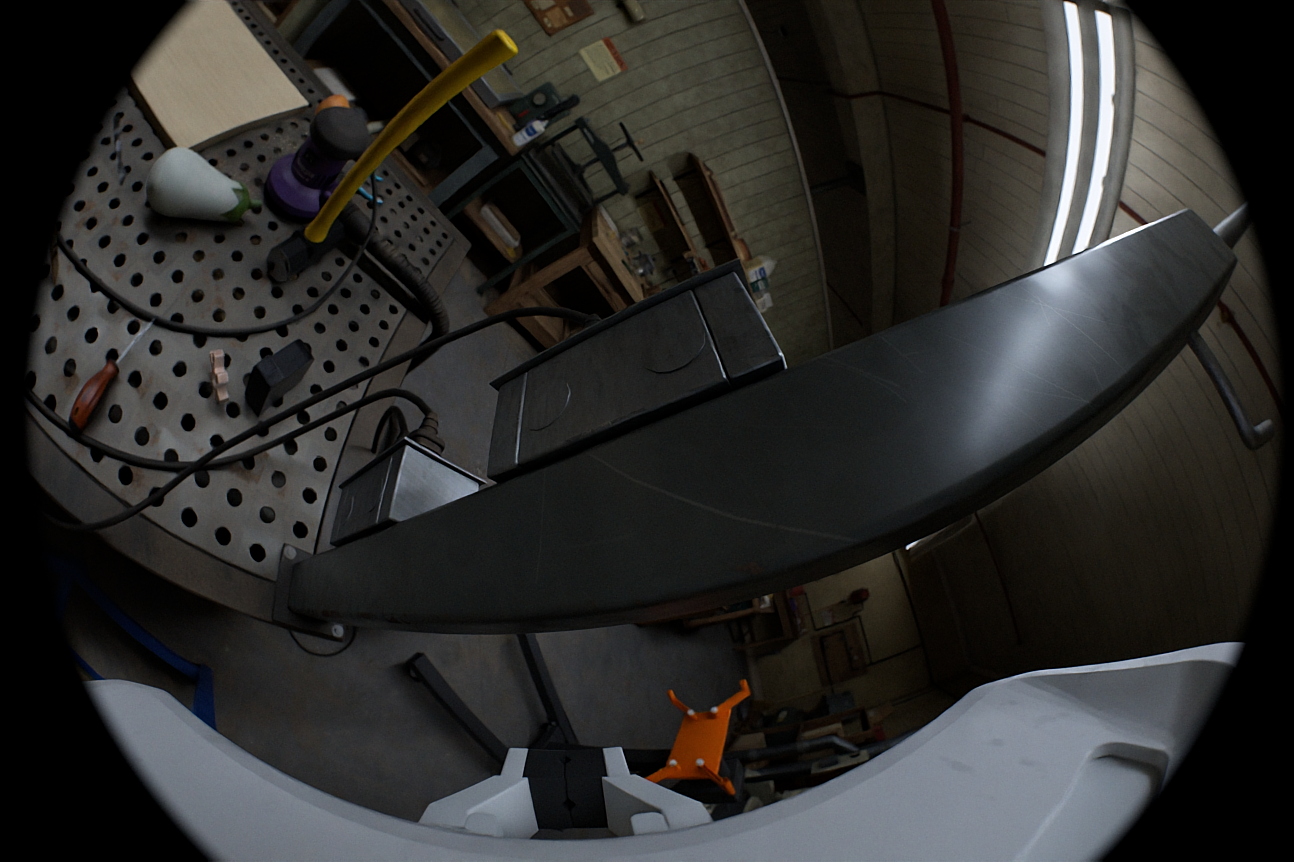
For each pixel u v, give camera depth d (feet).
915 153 5.240
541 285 6.489
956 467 0.185
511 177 6.297
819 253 8.897
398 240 1.552
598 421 0.338
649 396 0.326
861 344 0.266
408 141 3.962
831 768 4.260
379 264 1.392
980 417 0.189
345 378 1.101
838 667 12.336
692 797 2.353
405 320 1.507
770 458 0.255
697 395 0.311
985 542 8.167
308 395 0.916
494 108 3.642
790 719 9.493
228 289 0.588
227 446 0.399
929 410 0.212
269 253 0.707
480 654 3.663
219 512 0.477
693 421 0.303
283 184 0.707
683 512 0.264
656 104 5.467
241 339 0.977
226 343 0.589
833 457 0.233
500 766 2.803
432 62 2.526
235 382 0.619
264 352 0.964
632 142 5.054
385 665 2.449
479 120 3.511
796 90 8.019
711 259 8.898
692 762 2.323
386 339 1.364
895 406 0.227
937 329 0.236
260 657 1.266
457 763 2.379
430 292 1.534
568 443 0.345
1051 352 0.170
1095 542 3.066
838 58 4.282
